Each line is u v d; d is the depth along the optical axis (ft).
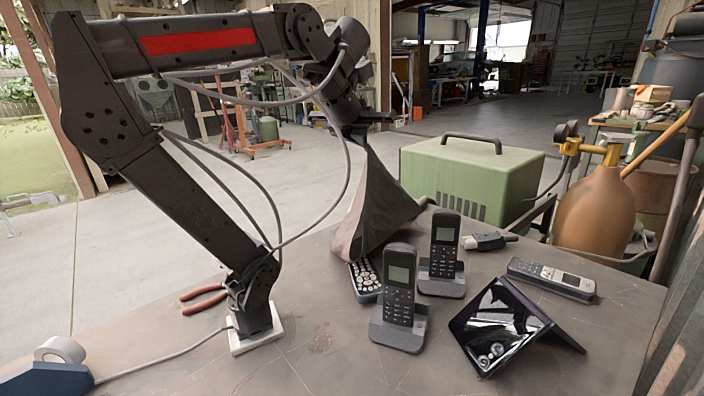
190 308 1.751
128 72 0.933
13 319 5.715
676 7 8.975
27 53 9.327
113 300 6.072
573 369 1.343
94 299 6.127
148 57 0.945
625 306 1.662
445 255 1.762
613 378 1.298
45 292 6.404
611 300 1.708
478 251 2.205
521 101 30.806
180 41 1.002
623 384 1.272
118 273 6.905
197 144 1.080
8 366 1.495
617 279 1.863
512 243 2.280
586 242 2.631
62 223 9.473
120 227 9.030
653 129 5.852
